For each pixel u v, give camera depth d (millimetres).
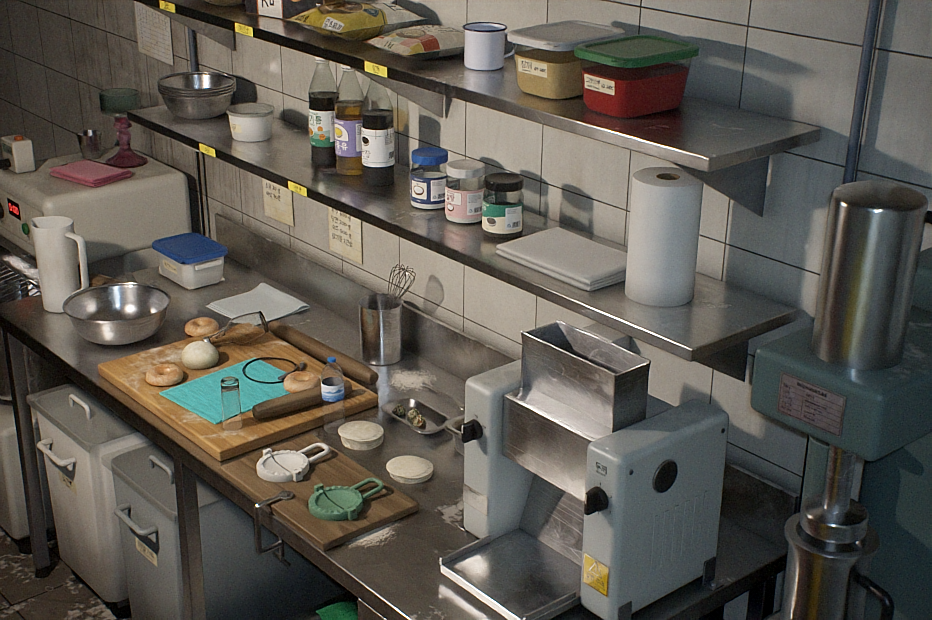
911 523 2044
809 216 2317
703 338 2246
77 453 3500
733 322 2311
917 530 2039
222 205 3939
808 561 1879
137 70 4131
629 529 2215
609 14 2556
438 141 3063
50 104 4702
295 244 3674
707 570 2405
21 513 3939
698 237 2367
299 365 3172
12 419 3887
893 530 2073
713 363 2427
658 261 2338
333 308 3560
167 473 3488
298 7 3048
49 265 3486
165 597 3296
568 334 2388
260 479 2710
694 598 2378
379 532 2563
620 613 2267
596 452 2184
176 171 3953
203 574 3222
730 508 2608
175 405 2991
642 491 2205
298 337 3325
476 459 2450
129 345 3356
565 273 2466
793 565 1908
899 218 1657
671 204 2294
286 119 3545
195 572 3071
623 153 2618
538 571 2394
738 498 2584
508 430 2393
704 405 2325
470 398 2416
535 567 2406
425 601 2358
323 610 3296
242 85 3674
